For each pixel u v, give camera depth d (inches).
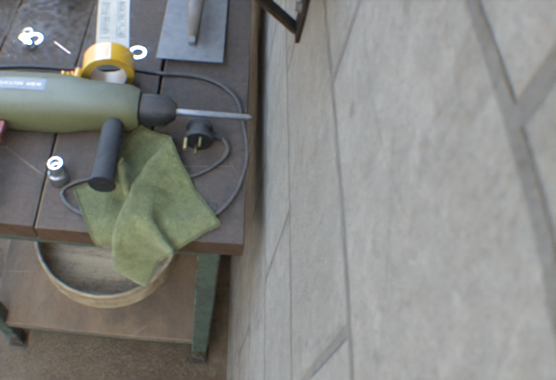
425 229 9.48
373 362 11.48
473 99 7.99
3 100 31.35
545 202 5.94
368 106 13.63
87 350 59.29
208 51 39.06
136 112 33.00
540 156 6.11
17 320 52.20
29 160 32.92
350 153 15.05
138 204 31.22
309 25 23.34
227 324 63.51
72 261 56.50
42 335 59.29
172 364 59.99
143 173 32.57
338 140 16.57
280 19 24.59
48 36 38.71
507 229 6.75
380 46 12.92
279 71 32.89
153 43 39.56
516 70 6.76
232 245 32.09
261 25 49.56
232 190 33.84
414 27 10.68
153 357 60.10
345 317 14.09
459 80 8.51
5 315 51.65
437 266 8.82
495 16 7.35
